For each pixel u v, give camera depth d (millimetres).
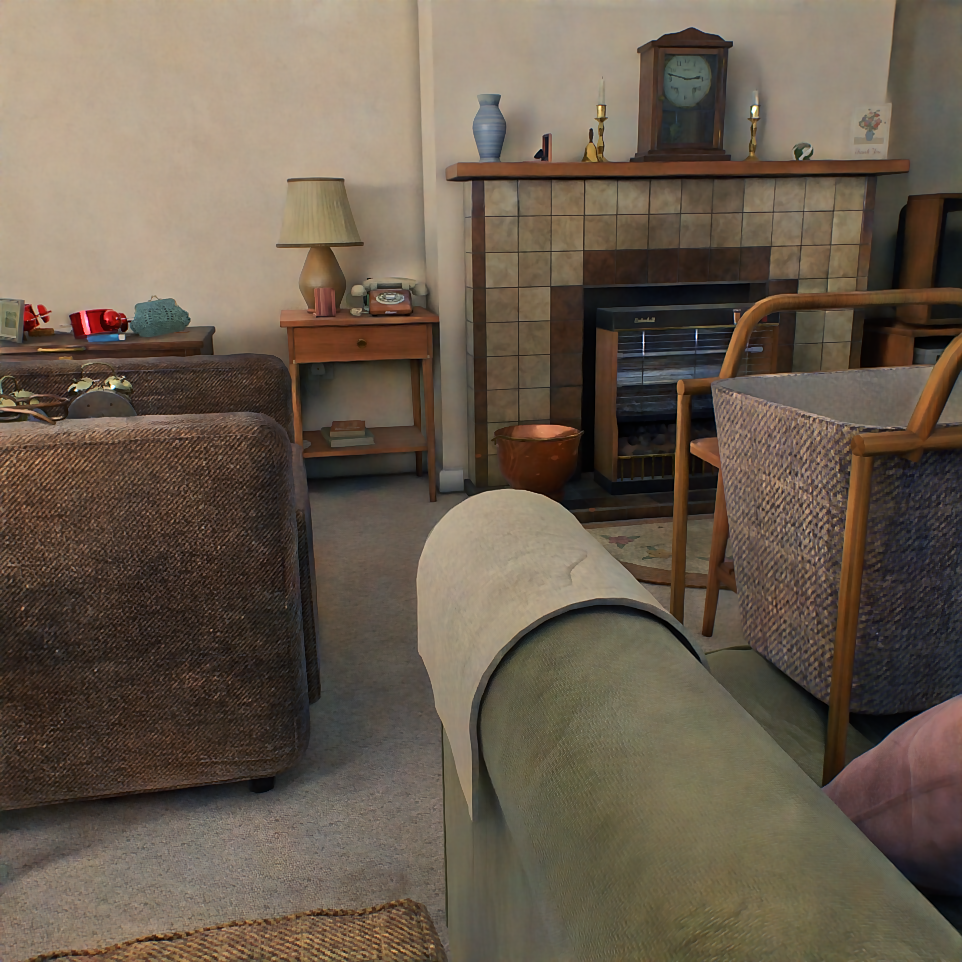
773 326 2909
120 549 1280
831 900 329
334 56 3033
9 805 1355
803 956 310
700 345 2990
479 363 2929
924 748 473
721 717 459
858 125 2979
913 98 3437
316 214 2880
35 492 1243
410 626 2083
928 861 491
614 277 2944
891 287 3605
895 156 3478
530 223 2852
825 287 3088
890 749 511
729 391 796
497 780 539
